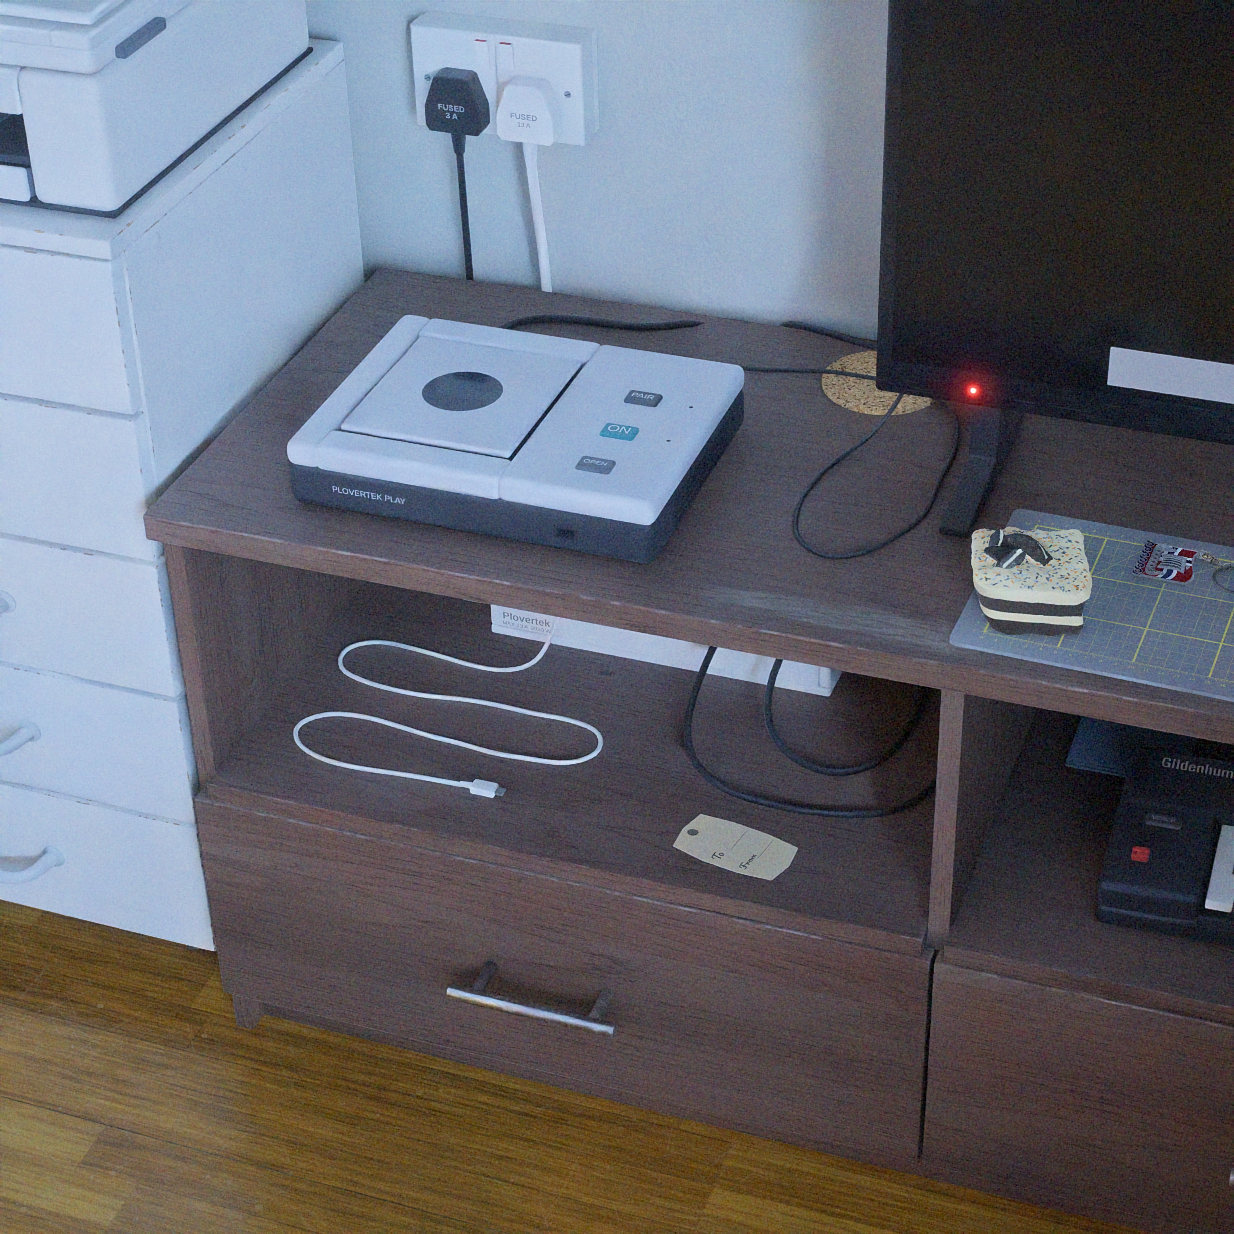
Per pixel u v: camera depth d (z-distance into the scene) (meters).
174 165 1.872
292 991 2.099
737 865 1.901
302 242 2.074
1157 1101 1.832
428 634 2.160
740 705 2.066
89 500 1.928
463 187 2.098
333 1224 1.988
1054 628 1.692
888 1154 1.958
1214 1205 1.868
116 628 1.992
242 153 1.949
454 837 1.939
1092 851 1.904
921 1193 1.997
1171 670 1.668
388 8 2.081
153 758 2.058
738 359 2.034
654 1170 2.025
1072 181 1.724
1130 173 1.706
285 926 2.058
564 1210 1.993
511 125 2.034
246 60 1.947
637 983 1.952
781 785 1.979
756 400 1.979
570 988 1.981
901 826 1.934
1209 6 1.626
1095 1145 1.877
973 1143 1.920
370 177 2.177
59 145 1.788
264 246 2.011
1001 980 1.821
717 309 2.127
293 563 1.841
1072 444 1.913
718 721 2.049
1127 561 1.775
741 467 1.898
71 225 1.810
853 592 1.759
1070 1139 1.882
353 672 2.118
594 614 1.769
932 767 1.992
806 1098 1.956
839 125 1.997
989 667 1.683
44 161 1.800
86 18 1.737
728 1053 1.959
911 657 1.695
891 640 1.711
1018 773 1.983
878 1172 2.017
